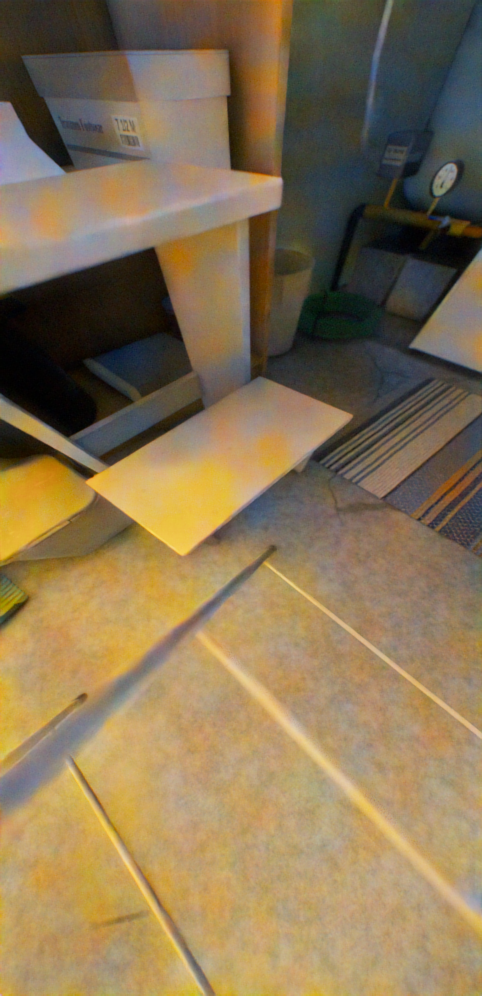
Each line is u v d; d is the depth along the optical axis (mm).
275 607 468
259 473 340
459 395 746
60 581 496
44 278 155
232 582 243
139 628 454
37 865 321
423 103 715
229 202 194
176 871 317
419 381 782
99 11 341
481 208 695
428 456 633
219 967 283
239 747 373
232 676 416
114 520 482
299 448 361
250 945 290
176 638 135
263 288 532
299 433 375
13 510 367
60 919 300
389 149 615
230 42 298
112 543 534
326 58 520
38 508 368
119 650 437
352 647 435
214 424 387
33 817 341
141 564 511
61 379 485
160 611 467
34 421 232
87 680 416
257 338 662
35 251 144
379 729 381
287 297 667
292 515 562
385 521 552
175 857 323
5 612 446
